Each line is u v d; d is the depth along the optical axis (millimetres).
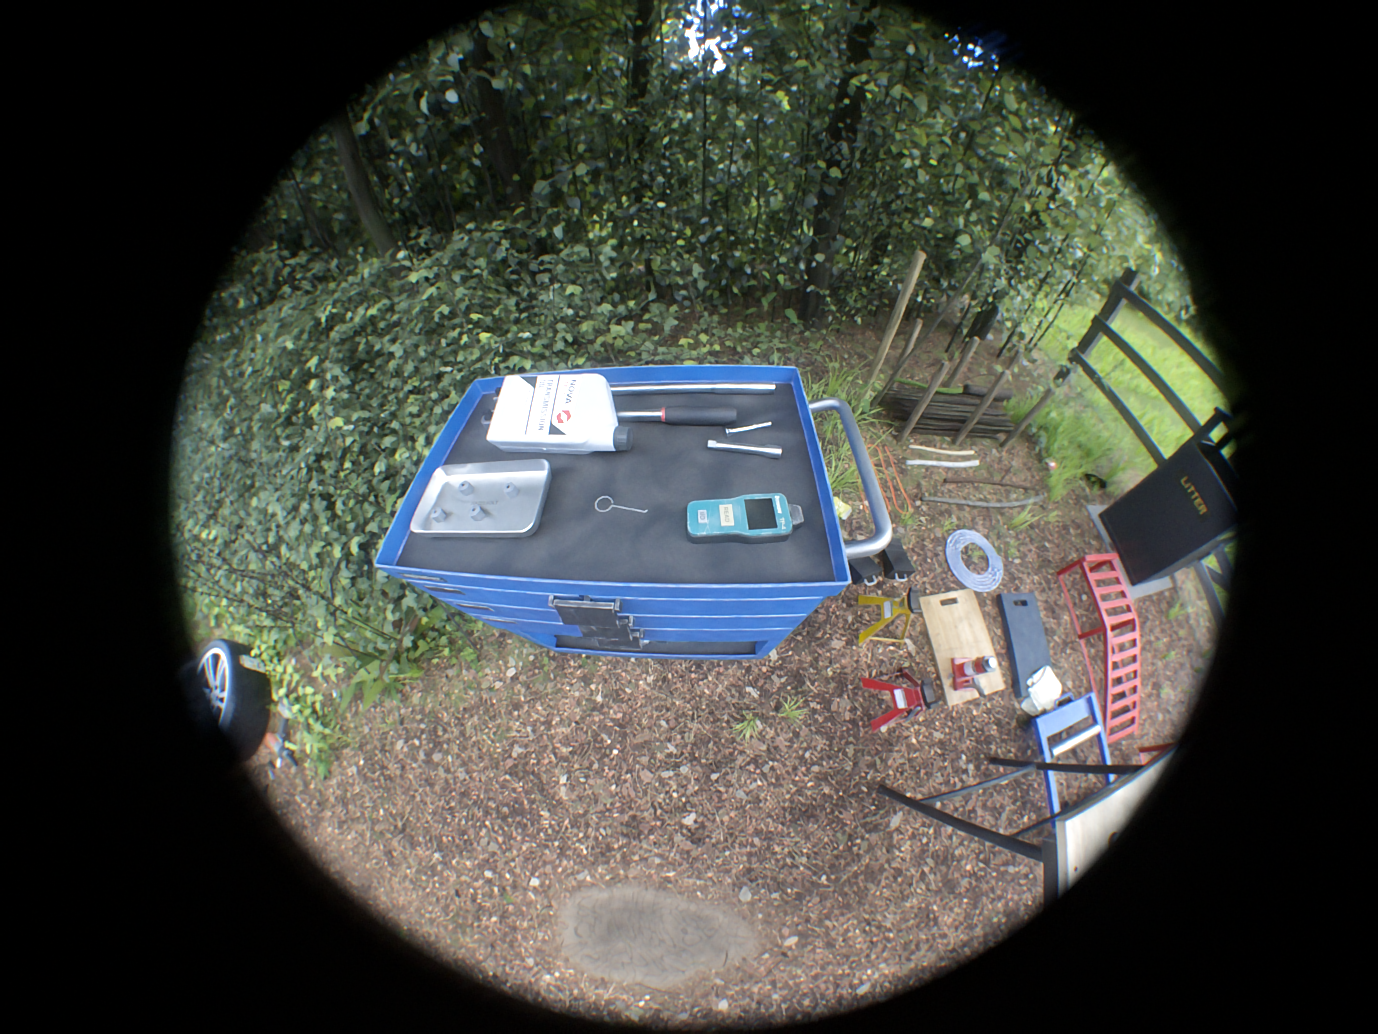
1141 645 1012
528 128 1252
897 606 1074
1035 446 1795
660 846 826
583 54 1095
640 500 529
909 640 1191
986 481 1609
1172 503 965
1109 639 940
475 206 1828
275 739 770
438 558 470
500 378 675
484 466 539
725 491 537
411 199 1522
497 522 496
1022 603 1225
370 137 957
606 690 1121
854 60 1005
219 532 943
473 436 624
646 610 505
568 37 789
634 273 2250
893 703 961
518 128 1214
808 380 1973
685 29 3392
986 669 935
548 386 561
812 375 2003
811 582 450
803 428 616
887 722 964
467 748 966
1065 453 1695
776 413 639
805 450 585
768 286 2721
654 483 548
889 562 1323
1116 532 1323
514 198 1510
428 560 468
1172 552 952
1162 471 1023
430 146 1335
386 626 1006
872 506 500
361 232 1764
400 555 471
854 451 565
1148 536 1108
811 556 472
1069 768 573
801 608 494
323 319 857
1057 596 1230
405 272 1050
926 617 1223
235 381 896
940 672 1095
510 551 479
